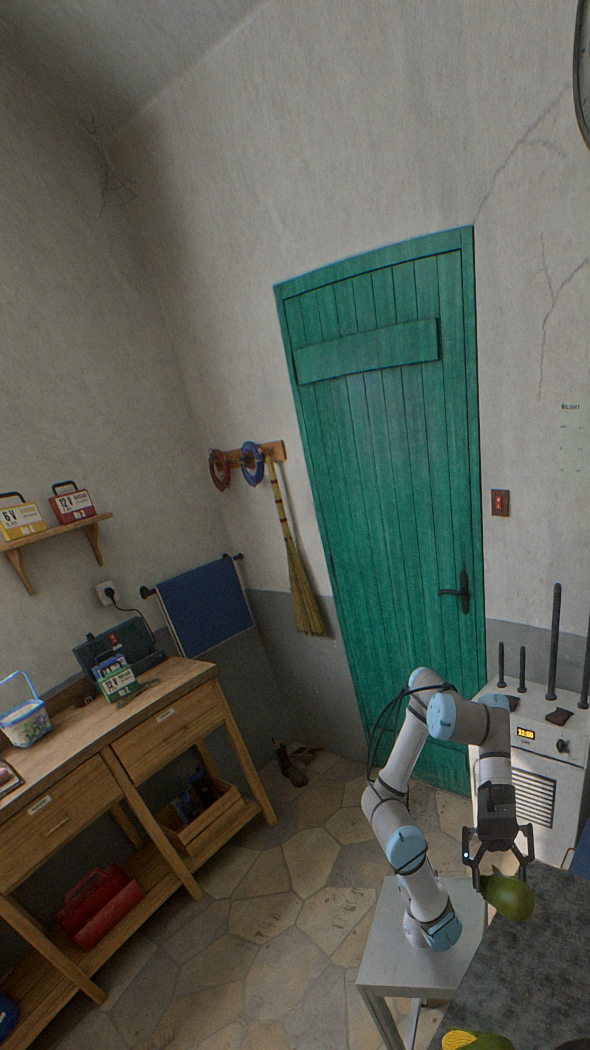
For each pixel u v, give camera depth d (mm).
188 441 1693
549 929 902
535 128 780
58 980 1511
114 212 1191
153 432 1540
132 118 1067
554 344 1078
